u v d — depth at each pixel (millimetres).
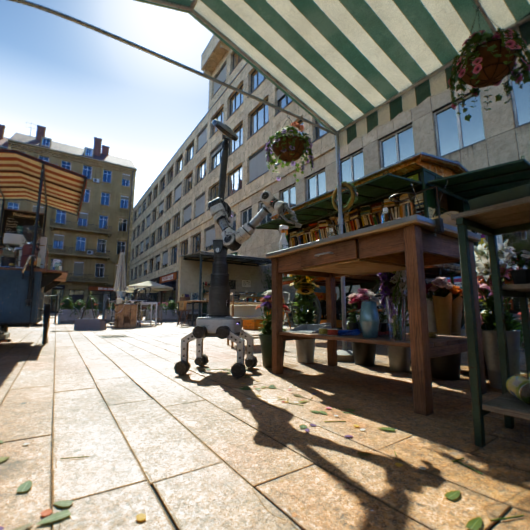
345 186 3014
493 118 8343
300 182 15159
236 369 2056
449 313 1981
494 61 1644
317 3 2052
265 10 2187
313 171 14422
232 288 14376
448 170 4647
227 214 2209
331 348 2517
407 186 4327
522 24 1844
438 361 1986
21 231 3780
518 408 948
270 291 2597
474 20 1783
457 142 9269
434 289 2022
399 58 2269
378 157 11444
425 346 1347
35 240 3392
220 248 2348
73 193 4275
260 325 7165
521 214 1052
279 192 16658
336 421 1237
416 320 1367
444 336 1743
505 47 1608
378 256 1747
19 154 3341
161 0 2157
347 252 1723
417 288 1375
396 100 2593
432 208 4291
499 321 1198
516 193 975
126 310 7911
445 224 1518
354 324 2107
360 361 2522
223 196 2459
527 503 677
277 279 2277
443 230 1453
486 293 1889
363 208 5080
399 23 2046
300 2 2074
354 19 2088
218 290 2293
